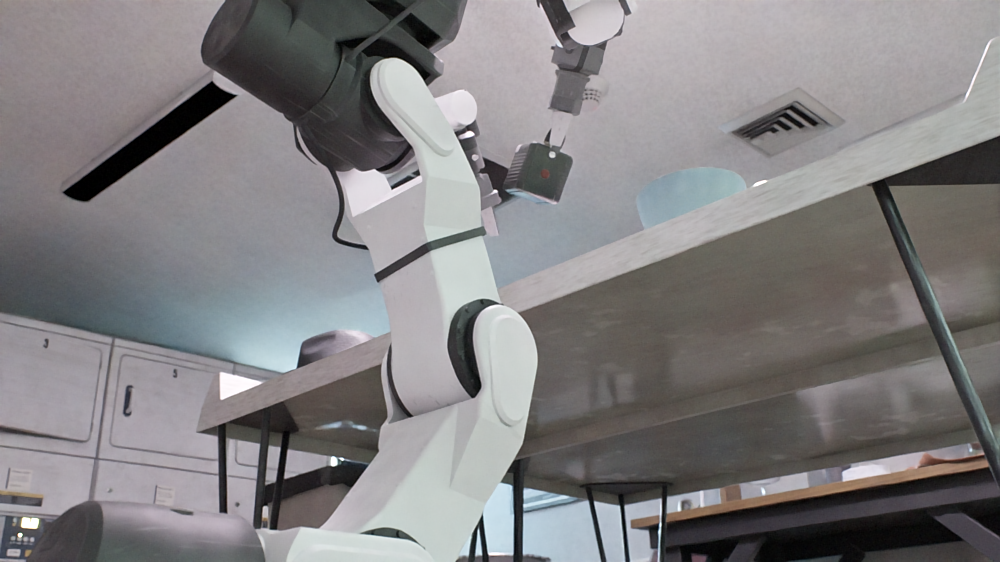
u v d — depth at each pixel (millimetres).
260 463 2116
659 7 3476
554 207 4849
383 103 1188
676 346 1917
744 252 1520
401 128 1203
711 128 4224
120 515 827
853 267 1587
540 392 2174
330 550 909
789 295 1690
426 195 1210
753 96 4010
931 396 2289
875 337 1902
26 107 3930
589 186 4663
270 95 1162
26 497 4531
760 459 2849
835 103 4080
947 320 1826
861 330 1863
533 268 5524
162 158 4312
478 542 6508
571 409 2309
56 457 4676
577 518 5935
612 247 1525
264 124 4085
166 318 6044
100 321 6053
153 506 867
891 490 3570
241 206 4740
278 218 4866
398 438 1183
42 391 4667
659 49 3699
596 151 4368
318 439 2488
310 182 4544
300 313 6040
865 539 4514
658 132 4238
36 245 5063
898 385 2201
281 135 4167
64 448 4713
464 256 1255
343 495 2508
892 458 4630
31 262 5247
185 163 4356
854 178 1266
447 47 3645
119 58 3654
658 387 2166
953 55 3806
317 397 2155
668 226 1459
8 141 4155
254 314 6030
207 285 5600
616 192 4727
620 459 2801
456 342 1174
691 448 2702
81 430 4780
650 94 3971
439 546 1076
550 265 5493
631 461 2829
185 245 5115
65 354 4812
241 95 3890
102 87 3818
